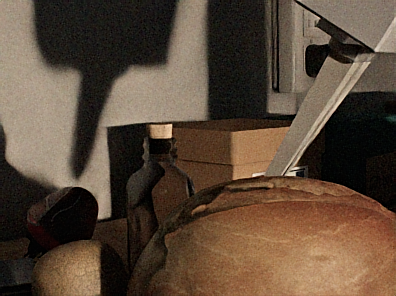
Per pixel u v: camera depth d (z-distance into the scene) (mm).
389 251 354
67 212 540
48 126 677
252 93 881
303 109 469
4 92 642
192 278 345
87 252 390
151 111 767
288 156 479
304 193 363
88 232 550
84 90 704
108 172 729
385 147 738
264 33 894
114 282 390
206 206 363
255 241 341
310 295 336
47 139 676
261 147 619
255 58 883
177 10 788
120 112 737
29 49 659
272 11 899
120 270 395
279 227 344
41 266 385
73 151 698
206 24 821
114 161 734
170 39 782
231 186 382
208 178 622
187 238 353
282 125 649
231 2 849
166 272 353
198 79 815
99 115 718
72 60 693
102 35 717
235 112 861
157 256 362
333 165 701
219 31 836
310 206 352
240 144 602
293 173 651
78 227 542
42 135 672
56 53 680
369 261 346
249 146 609
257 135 615
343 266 341
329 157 703
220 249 343
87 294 381
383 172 735
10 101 647
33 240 553
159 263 359
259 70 889
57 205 543
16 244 607
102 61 719
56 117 683
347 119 709
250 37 875
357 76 474
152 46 765
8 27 643
